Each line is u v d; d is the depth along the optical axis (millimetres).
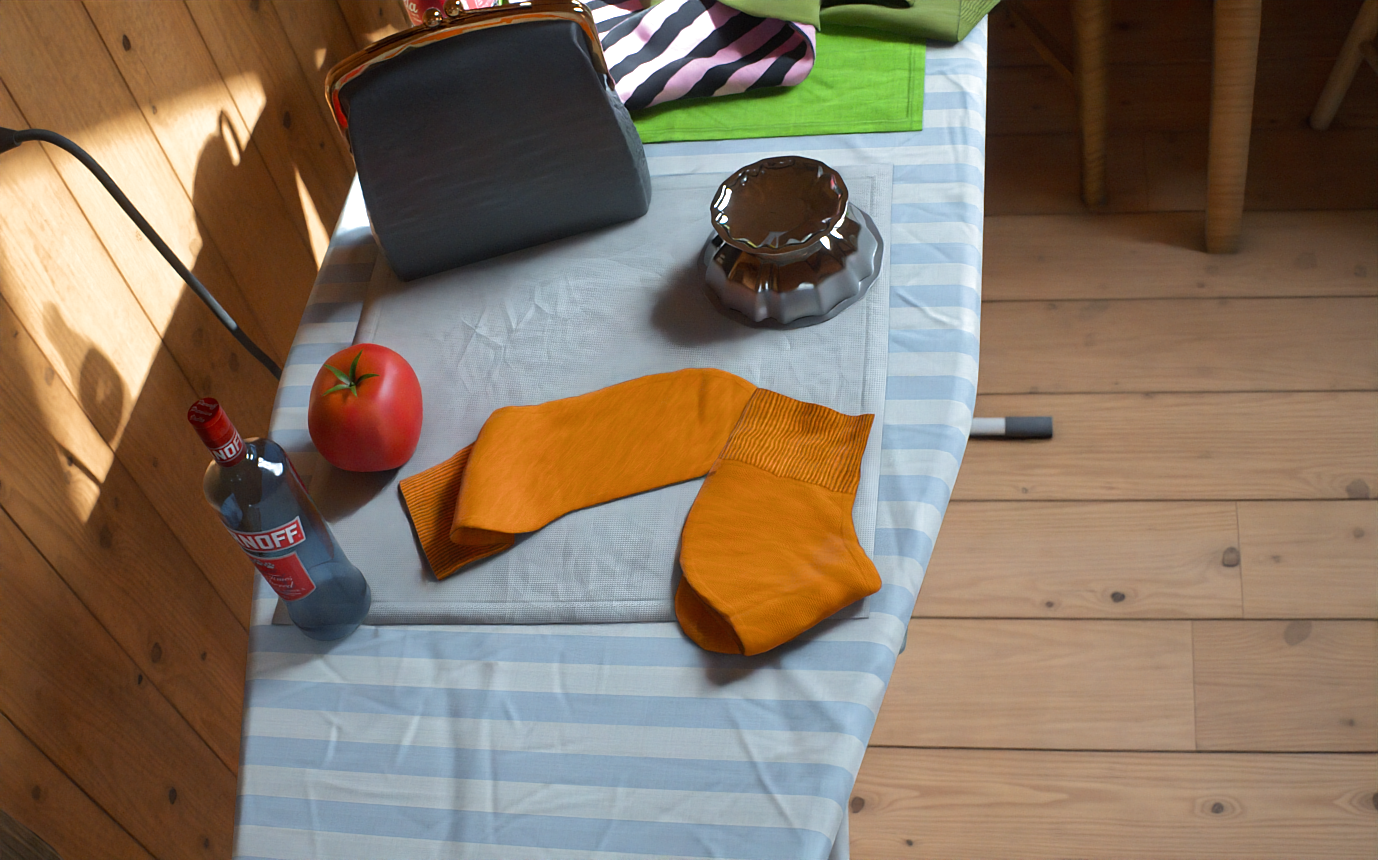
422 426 843
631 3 1023
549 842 686
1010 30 2285
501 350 865
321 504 824
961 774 1611
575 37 826
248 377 1345
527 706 729
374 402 791
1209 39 2199
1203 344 1879
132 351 1171
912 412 788
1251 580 1677
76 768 1090
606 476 797
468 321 883
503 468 799
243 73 1330
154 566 1198
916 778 1619
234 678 1315
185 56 1239
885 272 846
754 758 692
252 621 791
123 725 1150
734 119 942
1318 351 1840
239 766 741
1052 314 1950
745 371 824
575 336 861
